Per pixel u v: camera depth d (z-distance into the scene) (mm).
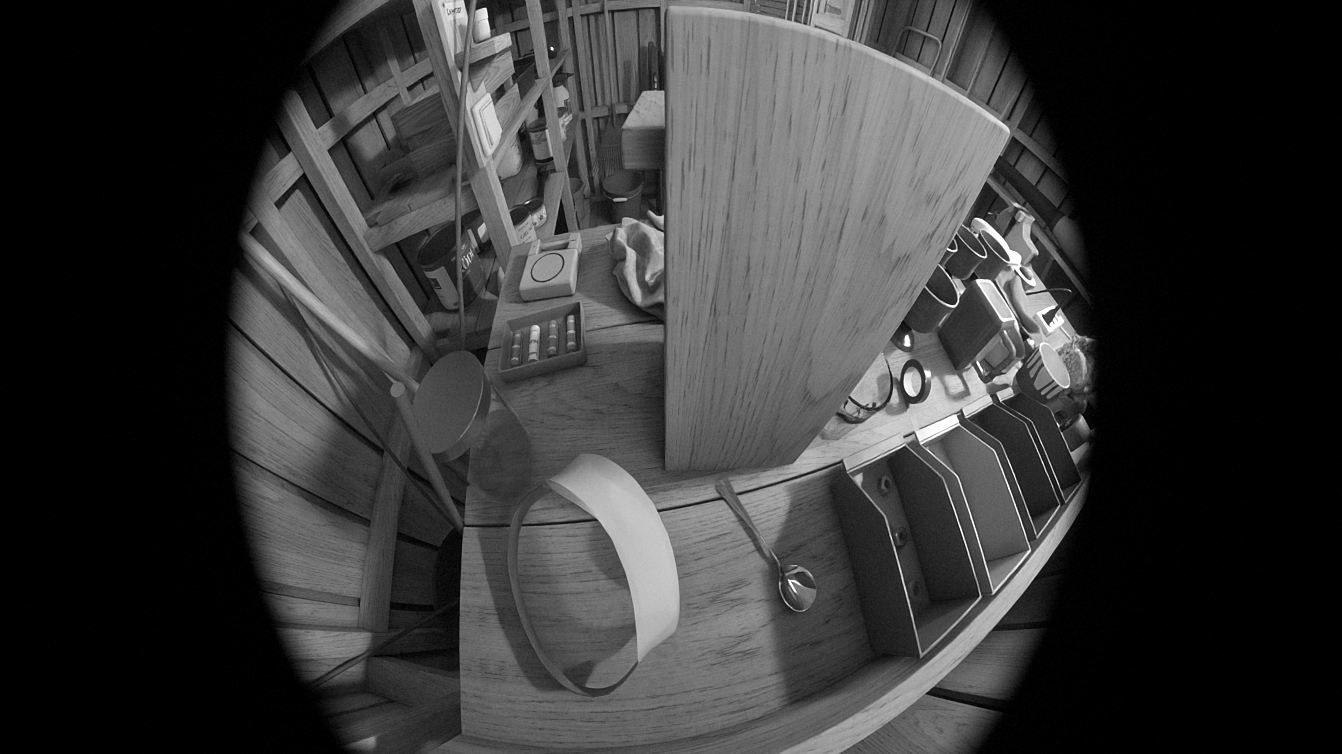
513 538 251
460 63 296
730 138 83
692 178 94
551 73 911
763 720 181
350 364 496
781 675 207
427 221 489
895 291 124
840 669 201
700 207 102
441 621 564
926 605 211
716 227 108
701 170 92
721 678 210
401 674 356
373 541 478
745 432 239
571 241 447
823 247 111
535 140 1139
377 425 577
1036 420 256
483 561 255
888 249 107
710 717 193
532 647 205
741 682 207
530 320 389
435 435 192
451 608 633
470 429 199
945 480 224
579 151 1778
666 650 224
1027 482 219
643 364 368
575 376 361
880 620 196
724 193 98
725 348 161
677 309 140
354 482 471
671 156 88
